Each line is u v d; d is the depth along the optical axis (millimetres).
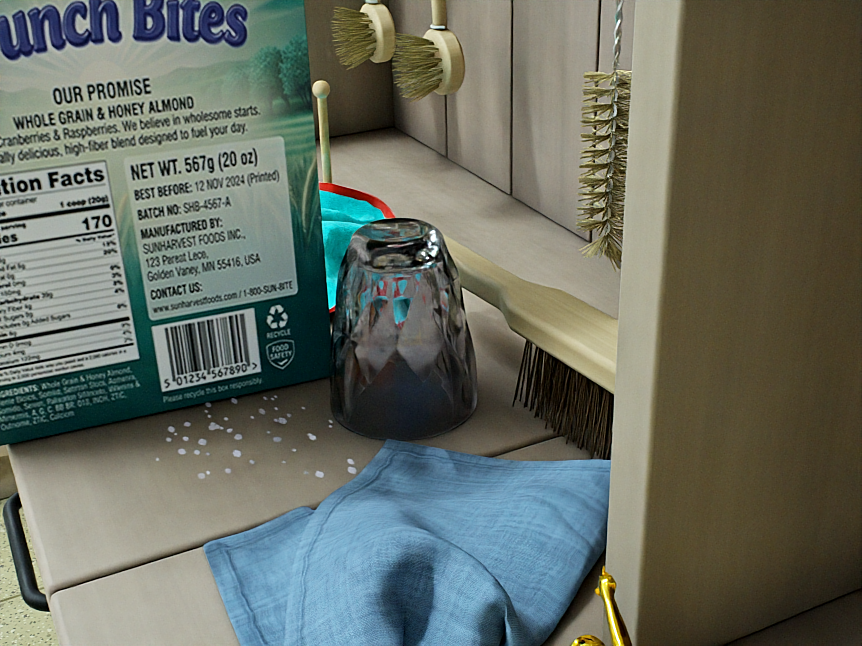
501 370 620
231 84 527
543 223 819
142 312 559
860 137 343
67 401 564
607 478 495
